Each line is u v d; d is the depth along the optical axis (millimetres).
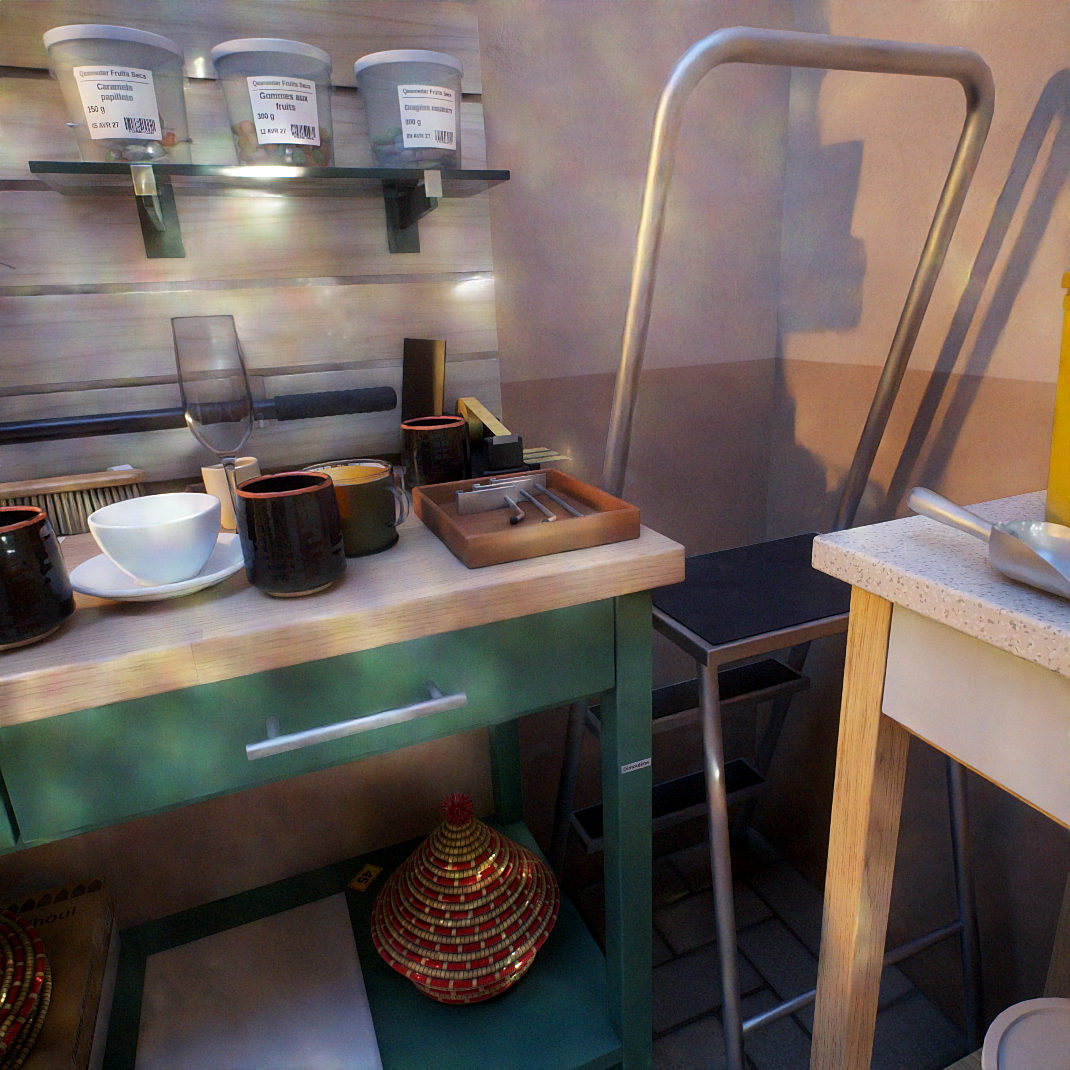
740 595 887
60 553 546
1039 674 462
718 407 1245
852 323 1097
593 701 1311
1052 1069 679
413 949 882
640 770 759
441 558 670
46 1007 810
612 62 1025
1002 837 1006
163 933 1052
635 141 1067
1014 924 1012
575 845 1388
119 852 1059
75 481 786
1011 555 469
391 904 939
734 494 1307
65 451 882
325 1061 855
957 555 537
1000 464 920
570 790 1154
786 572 950
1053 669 428
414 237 965
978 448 944
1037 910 976
